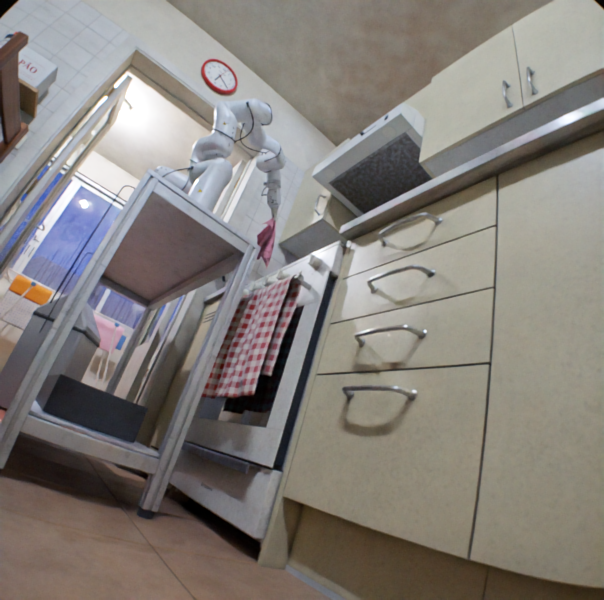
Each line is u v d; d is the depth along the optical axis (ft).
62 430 2.400
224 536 2.957
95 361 10.851
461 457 1.713
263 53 7.449
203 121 7.419
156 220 3.788
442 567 1.698
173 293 5.209
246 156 8.015
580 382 1.450
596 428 1.320
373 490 2.007
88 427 2.909
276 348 3.226
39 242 10.616
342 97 7.935
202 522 3.243
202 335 5.541
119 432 3.061
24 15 4.922
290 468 2.651
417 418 2.018
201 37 7.190
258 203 7.350
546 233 1.914
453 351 2.046
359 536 2.159
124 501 2.972
